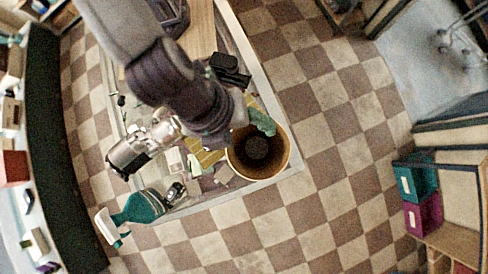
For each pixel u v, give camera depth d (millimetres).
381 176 1454
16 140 1109
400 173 1351
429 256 1088
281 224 1486
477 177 601
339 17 1400
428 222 1287
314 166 1495
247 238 1495
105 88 629
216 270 1494
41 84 1385
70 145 1637
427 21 1482
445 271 1011
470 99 1103
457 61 1436
